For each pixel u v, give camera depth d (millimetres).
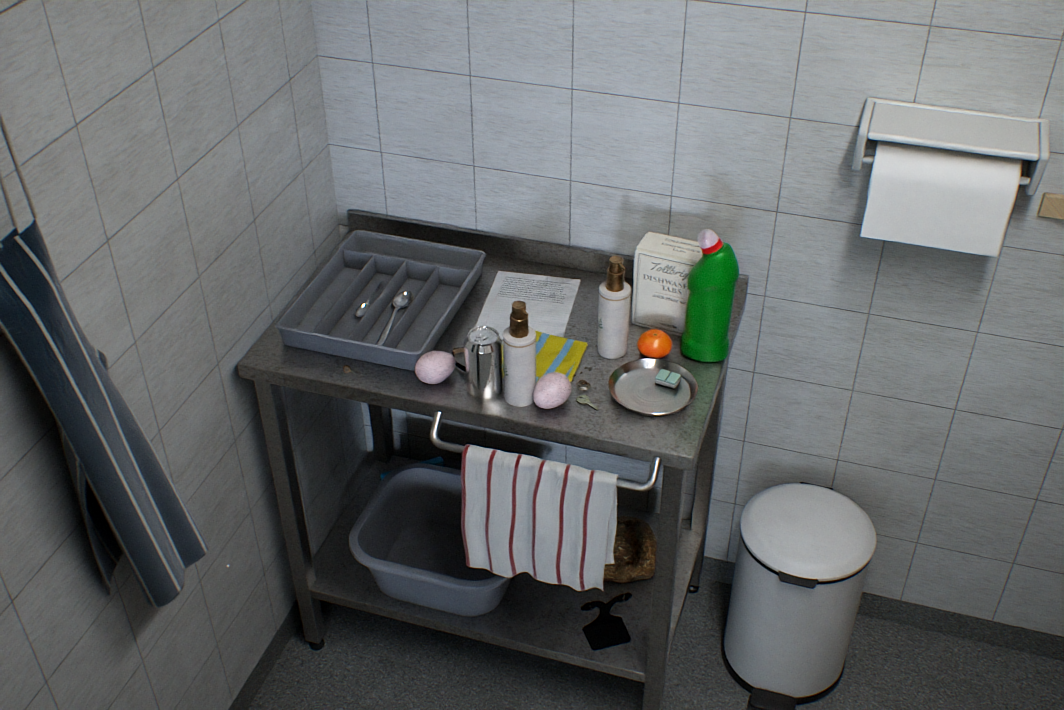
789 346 2405
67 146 1672
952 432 2408
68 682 1929
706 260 2057
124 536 1792
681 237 2328
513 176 2363
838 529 2409
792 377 2449
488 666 2696
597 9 2096
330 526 2862
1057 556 2517
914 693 2629
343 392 2155
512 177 2365
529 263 2453
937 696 2623
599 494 2041
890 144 1977
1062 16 1865
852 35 1985
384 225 2519
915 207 1985
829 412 2474
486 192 2407
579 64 2171
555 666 2695
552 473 2039
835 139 2106
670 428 2044
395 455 2975
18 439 1693
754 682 2606
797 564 2356
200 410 2166
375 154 2435
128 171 1819
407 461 2919
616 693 2636
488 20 2175
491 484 2100
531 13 2140
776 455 2589
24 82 1565
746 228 2270
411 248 2448
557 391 2053
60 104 1641
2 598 1727
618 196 2316
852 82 2033
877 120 1970
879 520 2610
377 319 2294
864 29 1973
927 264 2198
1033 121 1967
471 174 2391
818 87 2057
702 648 2731
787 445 2563
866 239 2206
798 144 2133
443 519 2742
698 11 2042
